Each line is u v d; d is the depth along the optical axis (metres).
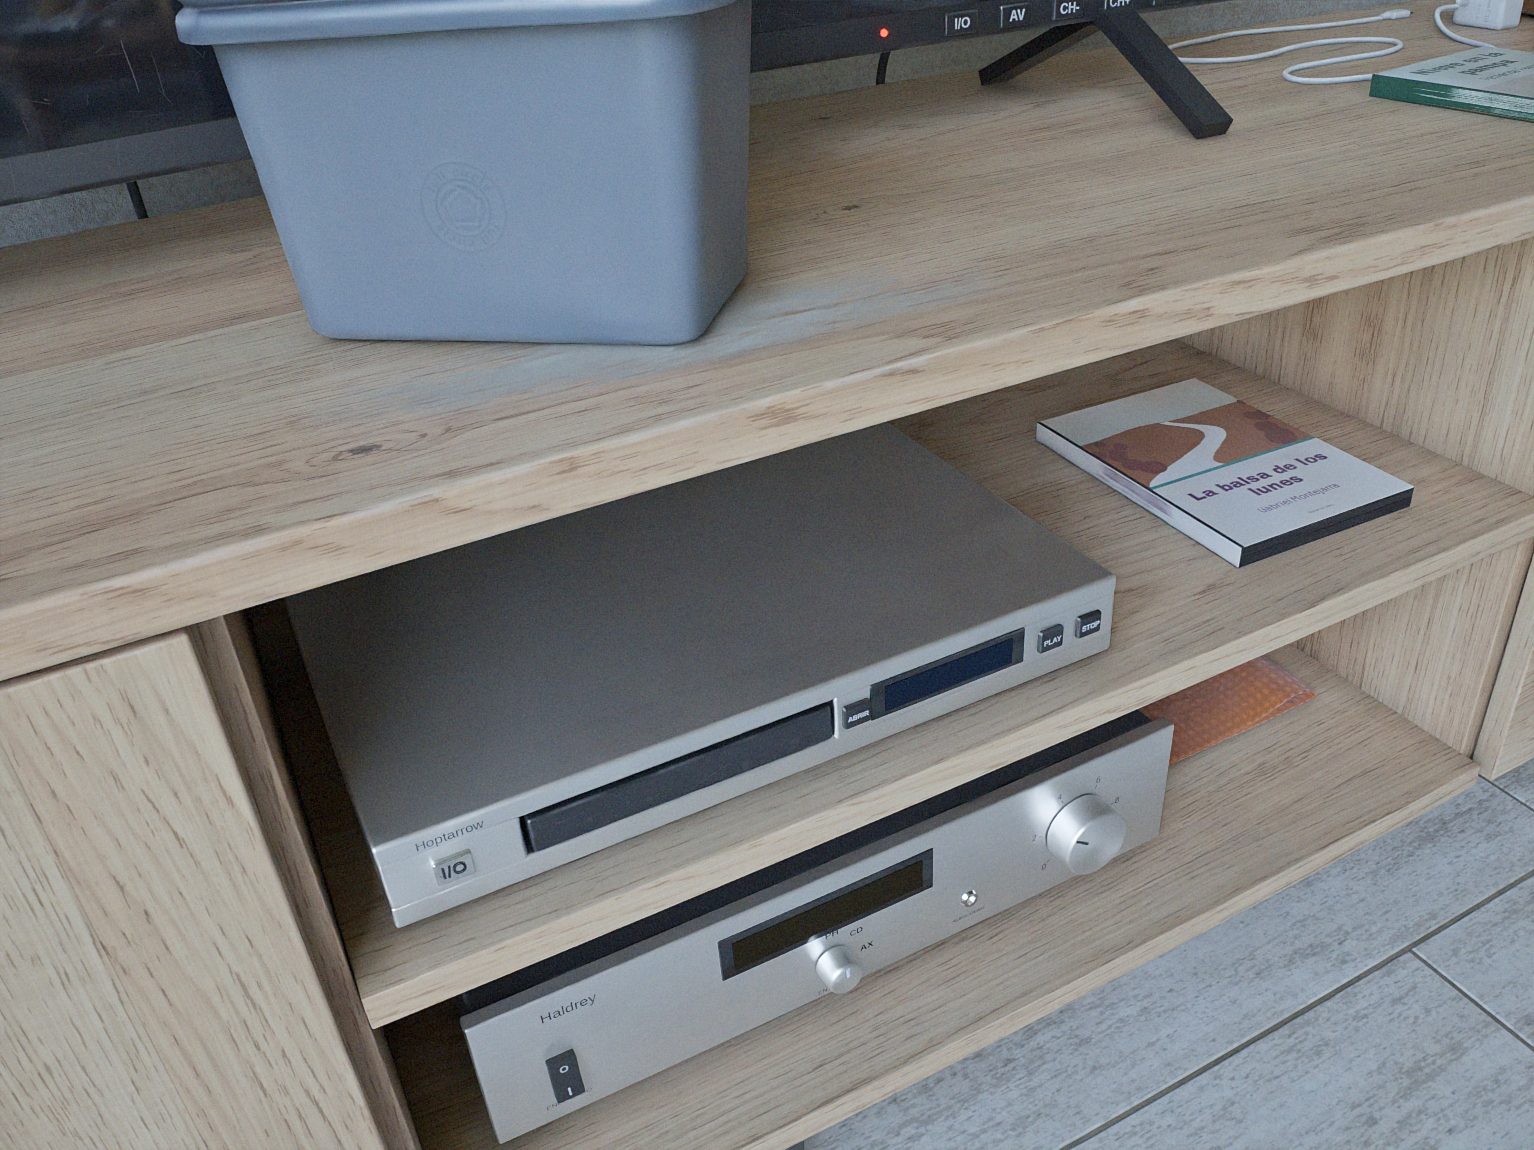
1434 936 0.904
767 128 0.782
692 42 0.409
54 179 0.529
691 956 0.628
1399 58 0.865
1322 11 1.184
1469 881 0.946
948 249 0.555
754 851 0.538
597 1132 0.641
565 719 0.534
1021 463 0.812
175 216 0.701
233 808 0.403
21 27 0.498
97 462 0.422
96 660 0.362
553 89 0.419
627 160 0.428
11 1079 0.409
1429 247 0.556
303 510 0.382
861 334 0.474
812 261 0.552
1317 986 0.875
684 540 0.656
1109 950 0.720
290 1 0.414
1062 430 0.819
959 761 0.574
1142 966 0.902
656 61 0.406
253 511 0.383
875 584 0.608
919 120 0.775
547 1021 0.601
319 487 0.394
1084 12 0.731
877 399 0.450
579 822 0.512
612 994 0.614
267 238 0.646
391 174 0.452
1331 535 0.713
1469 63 0.776
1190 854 0.779
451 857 0.490
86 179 0.535
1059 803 0.715
